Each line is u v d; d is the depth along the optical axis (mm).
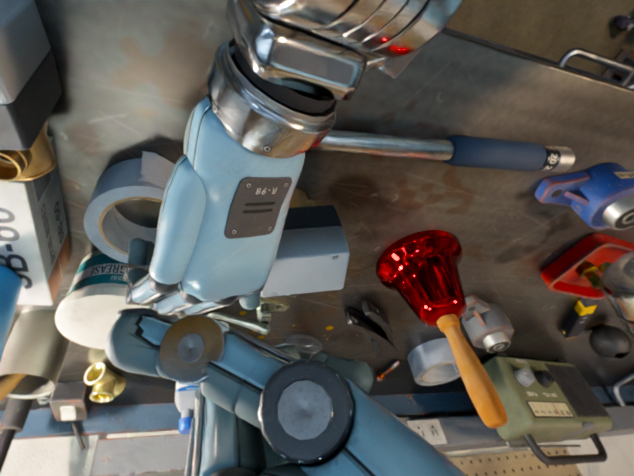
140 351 105
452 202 476
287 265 340
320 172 412
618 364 1000
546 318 744
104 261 419
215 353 101
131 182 338
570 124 419
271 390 94
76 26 283
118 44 296
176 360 102
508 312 703
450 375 766
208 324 105
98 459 629
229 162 187
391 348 657
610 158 466
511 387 755
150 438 671
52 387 473
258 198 207
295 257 335
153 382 678
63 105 321
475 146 387
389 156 411
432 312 471
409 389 893
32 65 248
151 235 421
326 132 185
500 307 685
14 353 451
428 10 140
